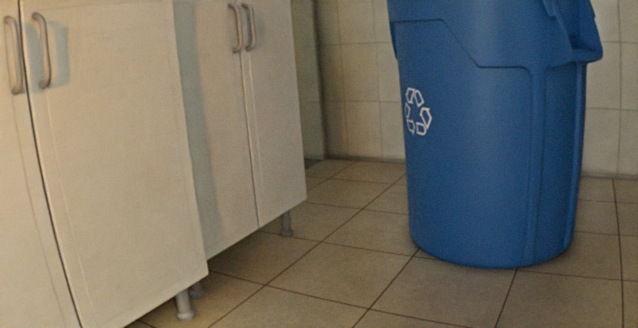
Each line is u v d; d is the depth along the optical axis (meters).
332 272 1.471
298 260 1.572
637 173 1.893
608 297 1.102
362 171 2.469
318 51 2.638
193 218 1.194
